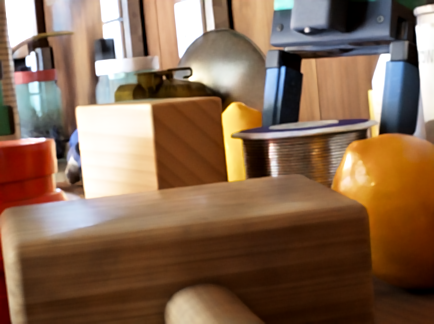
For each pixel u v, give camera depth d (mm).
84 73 1965
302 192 368
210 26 1249
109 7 1603
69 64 2073
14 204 475
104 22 1793
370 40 560
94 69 1893
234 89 847
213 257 332
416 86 558
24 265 320
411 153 437
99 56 1596
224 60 857
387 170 433
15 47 1644
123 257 326
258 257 336
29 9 2280
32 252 320
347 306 344
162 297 330
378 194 432
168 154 519
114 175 574
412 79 554
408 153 437
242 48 852
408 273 442
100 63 1231
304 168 526
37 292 322
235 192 379
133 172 546
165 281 330
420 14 489
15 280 321
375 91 710
